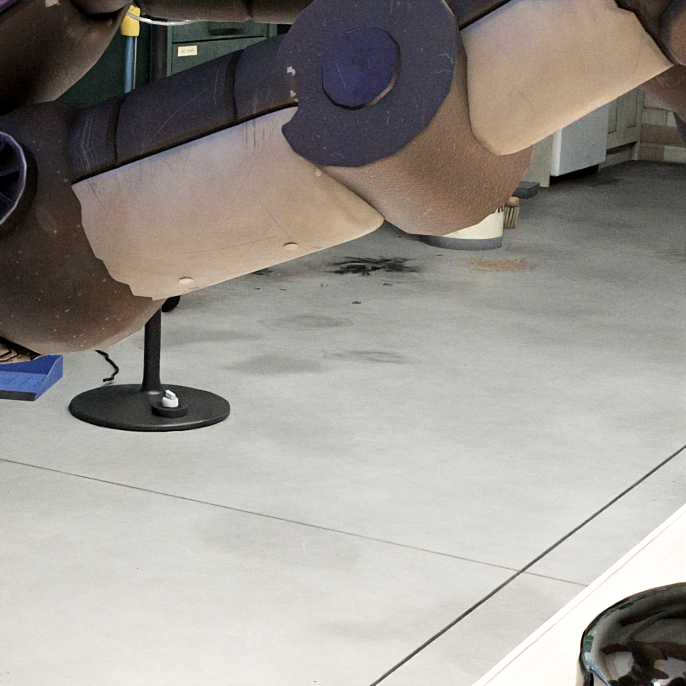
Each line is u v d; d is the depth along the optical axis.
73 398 3.833
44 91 0.297
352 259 5.572
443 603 2.839
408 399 4.008
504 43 0.253
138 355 4.279
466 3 0.255
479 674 2.584
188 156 0.268
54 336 0.284
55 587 2.830
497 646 2.685
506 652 2.665
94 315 0.282
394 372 4.236
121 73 4.783
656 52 0.254
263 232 0.270
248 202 0.266
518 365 4.359
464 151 0.260
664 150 8.135
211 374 4.139
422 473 3.487
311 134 0.259
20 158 0.274
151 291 0.283
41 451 3.511
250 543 3.062
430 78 0.253
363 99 0.256
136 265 0.277
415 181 0.261
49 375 3.951
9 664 2.544
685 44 0.252
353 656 2.623
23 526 3.094
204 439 3.638
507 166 0.271
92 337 0.288
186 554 2.997
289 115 0.262
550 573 2.992
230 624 2.717
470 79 0.255
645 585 0.415
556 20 0.250
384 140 0.254
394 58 0.256
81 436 3.620
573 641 0.381
